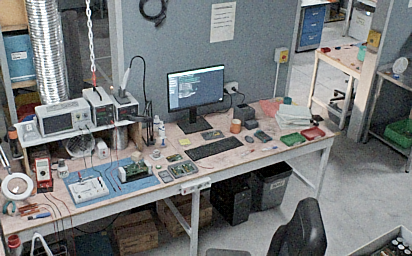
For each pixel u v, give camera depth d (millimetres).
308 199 2225
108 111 3083
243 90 3996
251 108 3726
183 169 3191
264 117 3881
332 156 4951
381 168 4804
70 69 5436
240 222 3973
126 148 3385
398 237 2547
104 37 7662
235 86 3874
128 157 3285
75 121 3009
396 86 5093
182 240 3784
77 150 3285
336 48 5515
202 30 3510
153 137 3530
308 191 4416
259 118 3863
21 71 3226
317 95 6194
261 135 3582
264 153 3417
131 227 3631
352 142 5215
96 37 7644
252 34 3766
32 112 3618
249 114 3699
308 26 7282
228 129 3686
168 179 3087
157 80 3514
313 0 7275
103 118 3088
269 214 4108
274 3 3733
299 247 2088
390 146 5181
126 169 3027
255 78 4002
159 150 3383
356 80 6674
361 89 4963
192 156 3304
